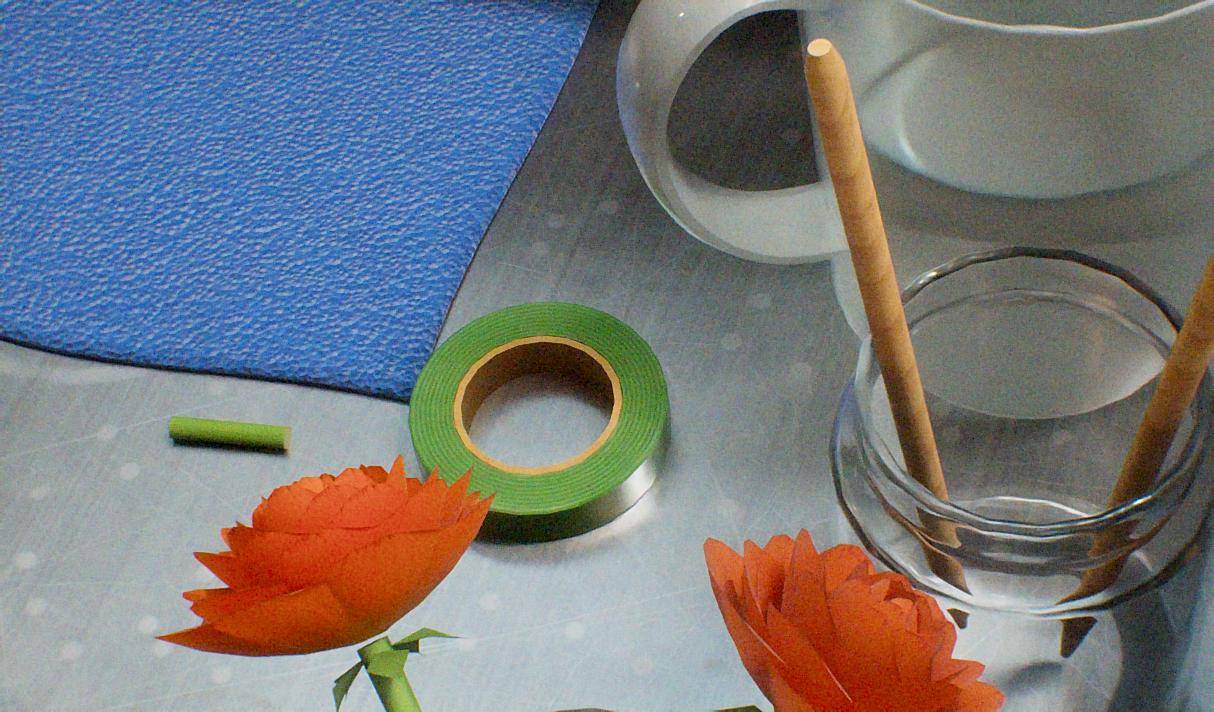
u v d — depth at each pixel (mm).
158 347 624
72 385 623
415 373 612
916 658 415
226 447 607
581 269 629
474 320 606
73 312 634
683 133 654
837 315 613
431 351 616
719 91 661
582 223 638
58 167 666
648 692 555
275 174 657
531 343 601
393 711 444
